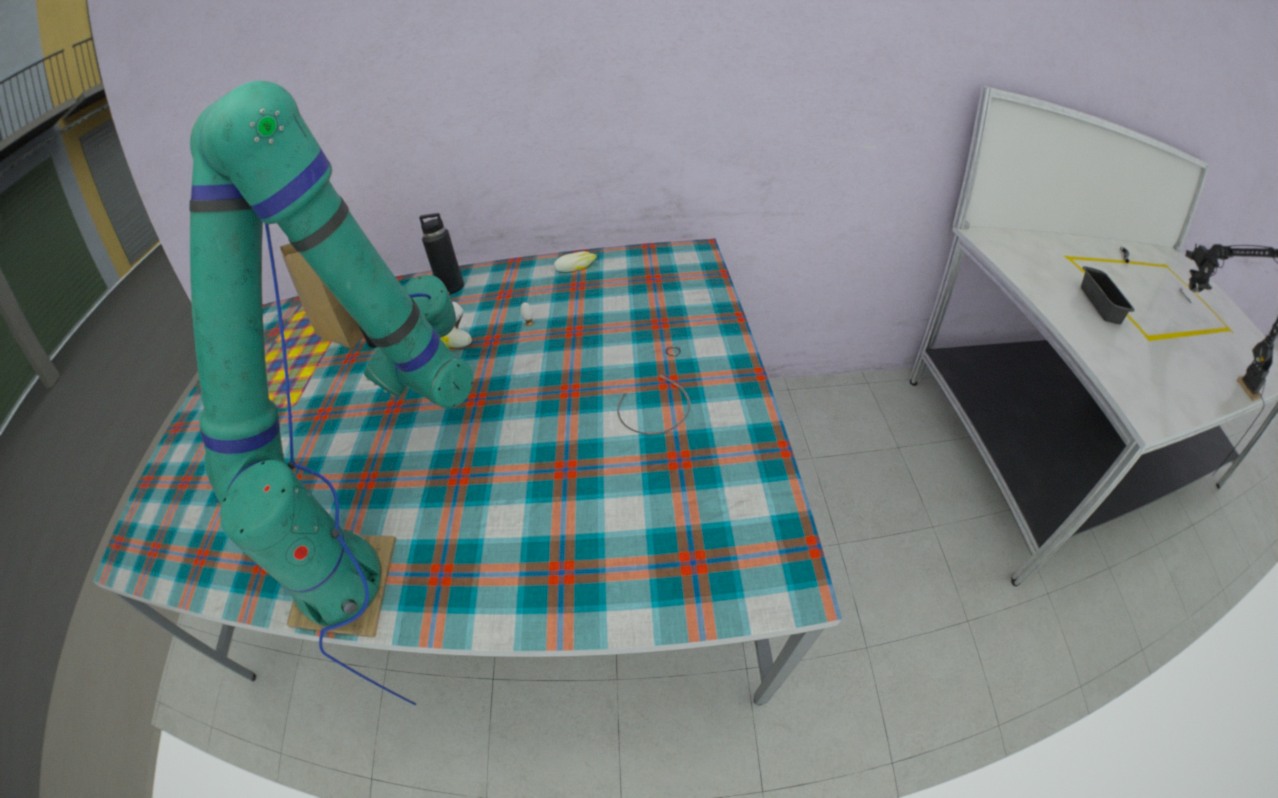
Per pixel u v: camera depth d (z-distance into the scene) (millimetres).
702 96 1426
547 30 1250
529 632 753
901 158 1561
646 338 1287
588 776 1158
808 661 1370
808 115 1467
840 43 1284
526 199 1648
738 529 874
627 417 1092
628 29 1265
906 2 1157
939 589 1475
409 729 1243
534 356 1265
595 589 807
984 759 1013
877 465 1894
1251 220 1452
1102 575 1348
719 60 1342
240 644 1390
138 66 951
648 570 828
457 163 1530
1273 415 1033
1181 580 1196
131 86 993
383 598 795
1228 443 1367
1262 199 1315
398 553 865
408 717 1273
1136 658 1059
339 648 1433
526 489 967
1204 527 1318
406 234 1694
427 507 943
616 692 1351
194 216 511
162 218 1436
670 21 1251
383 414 1147
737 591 787
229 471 654
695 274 1500
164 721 1059
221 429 632
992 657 1255
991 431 1667
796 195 1676
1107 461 1473
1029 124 1344
